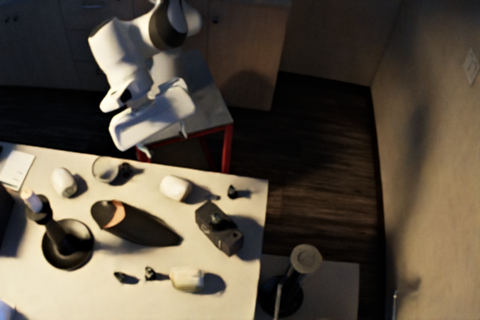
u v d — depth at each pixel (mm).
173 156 1923
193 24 1267
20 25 1983
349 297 1371
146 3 1840
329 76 2584
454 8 1242
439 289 1231
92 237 1038
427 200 1525
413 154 1750
